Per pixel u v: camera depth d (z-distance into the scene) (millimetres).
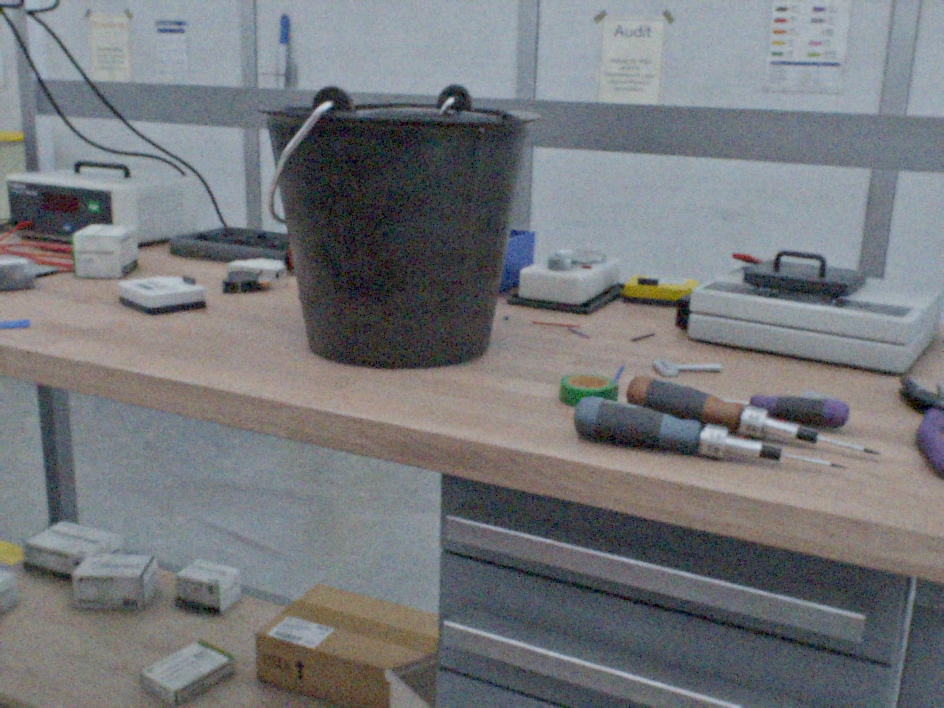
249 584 2415
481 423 935
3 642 1789
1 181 3940
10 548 2557
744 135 1398
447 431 912
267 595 1972
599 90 3091
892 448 902
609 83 3073
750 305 1187
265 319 1288
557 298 1376
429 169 1008
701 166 3007
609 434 883
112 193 1676
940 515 766
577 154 3171
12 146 3942
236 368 1080
